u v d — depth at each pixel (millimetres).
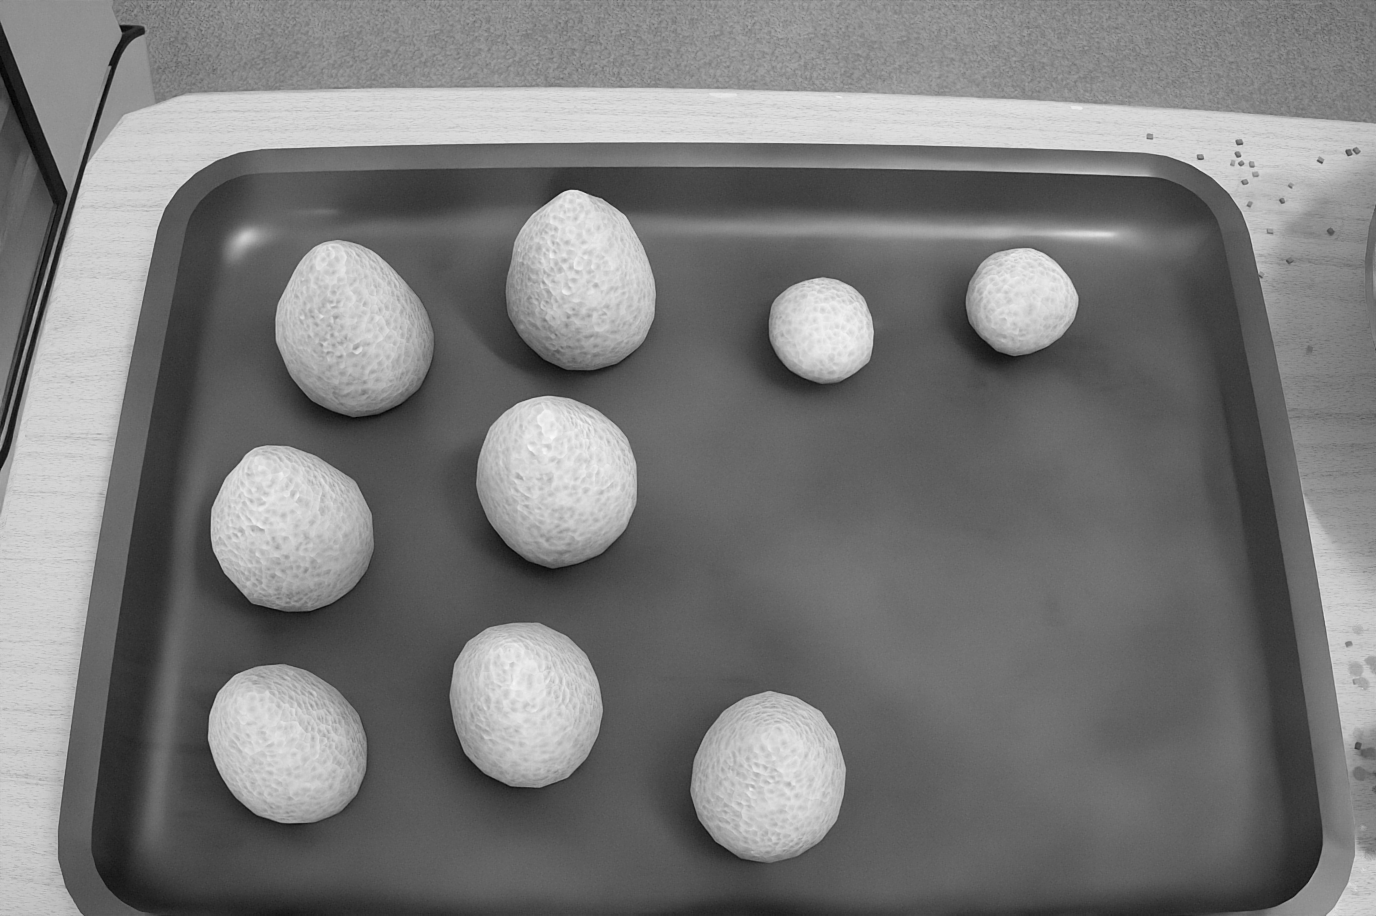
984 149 443
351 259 376
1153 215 448
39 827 368
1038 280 410
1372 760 382
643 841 370
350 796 359
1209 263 436
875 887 366
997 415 424
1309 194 464
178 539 401
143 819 366
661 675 389
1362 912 364
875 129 470
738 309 438
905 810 374
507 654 332
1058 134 471
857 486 414
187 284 424
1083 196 446
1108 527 410
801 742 330
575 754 355
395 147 440
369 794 374
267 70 1440
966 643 394
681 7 1480
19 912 358
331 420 420
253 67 1442
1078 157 442
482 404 423
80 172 1142
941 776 378
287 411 421
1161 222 448
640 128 469
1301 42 1485
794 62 1450
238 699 327
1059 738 383
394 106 472
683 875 366
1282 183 465
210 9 1478
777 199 446
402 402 411
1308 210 461
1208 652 394
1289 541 388
